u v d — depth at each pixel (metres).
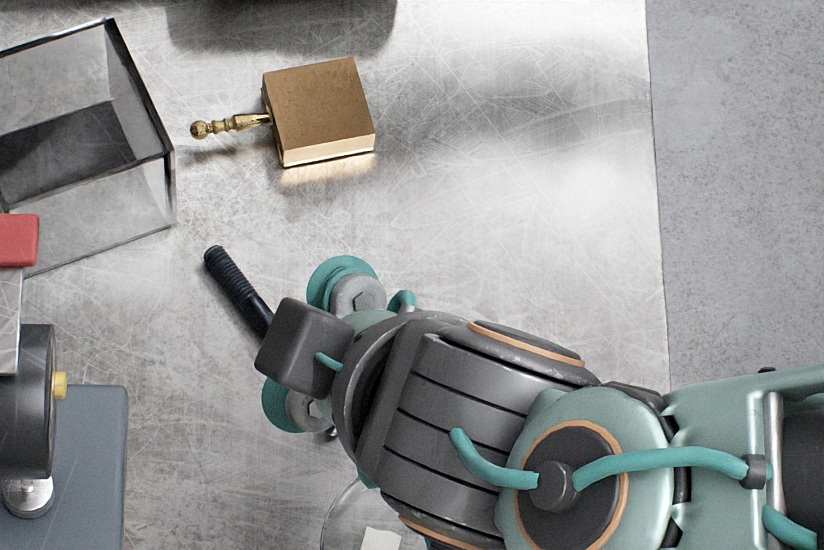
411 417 0.791
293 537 1.036
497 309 1.092
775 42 2.240
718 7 2.251
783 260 2.141
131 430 1.051
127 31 1.139
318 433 1.058
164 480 1.042
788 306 2.121
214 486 1.043
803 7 2.259
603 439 0.718
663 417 0.718
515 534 0.738
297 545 1.035
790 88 2.219
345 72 1.118
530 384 0.774
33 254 0.888
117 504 1.013
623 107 1.144
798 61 2.233
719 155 2.182
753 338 2.104
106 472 1.018
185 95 1.126
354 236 1.102
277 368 0.883
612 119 1.141
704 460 0.694
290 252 1.095
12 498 0.997
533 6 1.164
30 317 1.070
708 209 2.157
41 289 1.077
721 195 2.164
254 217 1.102
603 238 1.112
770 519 0.690
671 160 2.175
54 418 0.929
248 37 1.143
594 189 1.123
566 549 0.717
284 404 0.967
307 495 1.045
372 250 1.099
